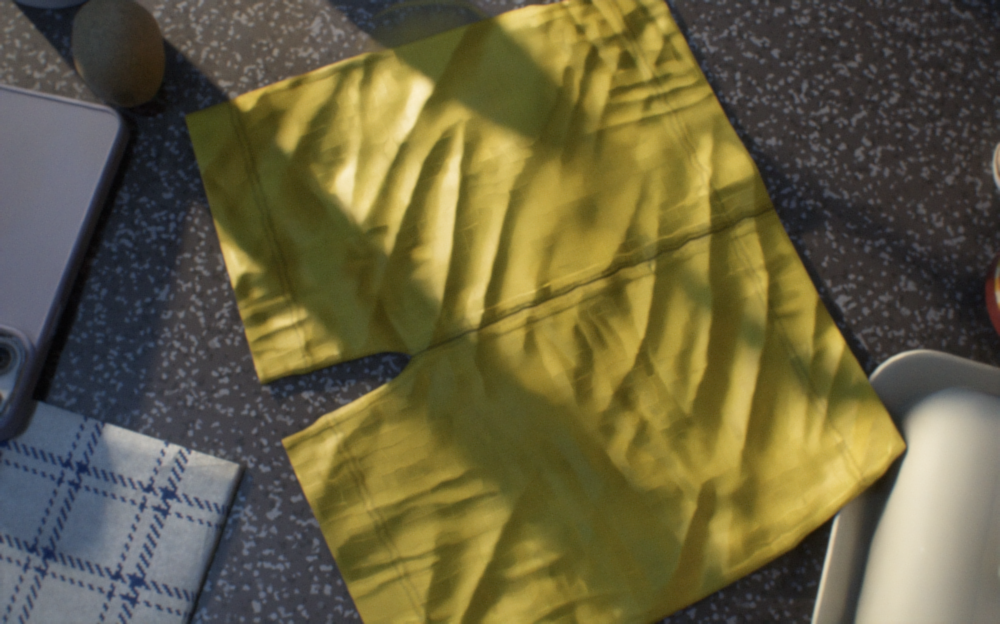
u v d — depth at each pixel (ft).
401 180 1.735
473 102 1.773
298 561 1.579
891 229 1.727
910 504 1.455
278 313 1.673
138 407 1.640
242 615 1.558
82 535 1.576
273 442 1.627
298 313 1.673
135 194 1.736
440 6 1.833
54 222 1.680
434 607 1.554
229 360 1.662
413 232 1.711
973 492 1.412
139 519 1.583
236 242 1.705
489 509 1.593
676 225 1.713
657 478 1.607
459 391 1.641
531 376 1.648
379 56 1.796
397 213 1.719
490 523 1.588
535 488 1.602
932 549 1.401
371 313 1.674
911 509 1.450
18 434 1.616
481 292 1.684
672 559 1.575
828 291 1.698
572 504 1.596
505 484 1.603
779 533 1.577
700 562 1.574
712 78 1.799
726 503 1.597
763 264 1.702
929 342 1.676
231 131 1.757
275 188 1.730
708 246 1.707
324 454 1.614
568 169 1.744
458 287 1.686
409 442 1.619
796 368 1.654
